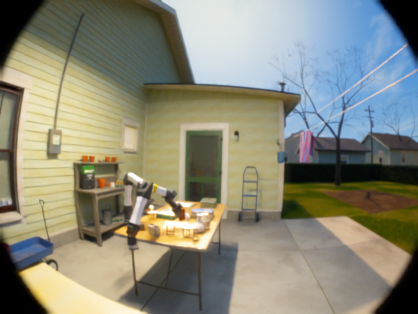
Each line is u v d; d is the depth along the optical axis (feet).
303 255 7.978
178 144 15.819
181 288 5.782
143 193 4.381
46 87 6.241
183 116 15.815
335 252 7.619
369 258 6.086
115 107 11.990
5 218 4.022
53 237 6.543
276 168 14.467
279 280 6.141
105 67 10.383
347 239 8.818
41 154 6.342
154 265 7.248
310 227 11.841
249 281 6.283
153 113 16.283
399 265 4.498
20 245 4.176
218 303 5.004
